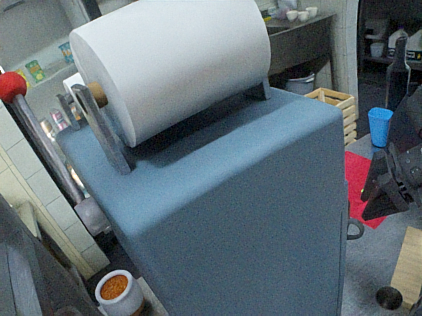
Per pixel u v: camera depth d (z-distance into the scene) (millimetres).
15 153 1391
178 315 305
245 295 341
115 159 252
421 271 542
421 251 565
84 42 175
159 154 272
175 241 249
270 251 318
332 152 277
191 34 186
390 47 2603
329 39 1870
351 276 600
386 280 574
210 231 262
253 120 267
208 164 241
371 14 2462
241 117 275
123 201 243
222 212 256
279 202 283
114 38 173
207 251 274
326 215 332
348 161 792
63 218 1777
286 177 268
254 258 312
